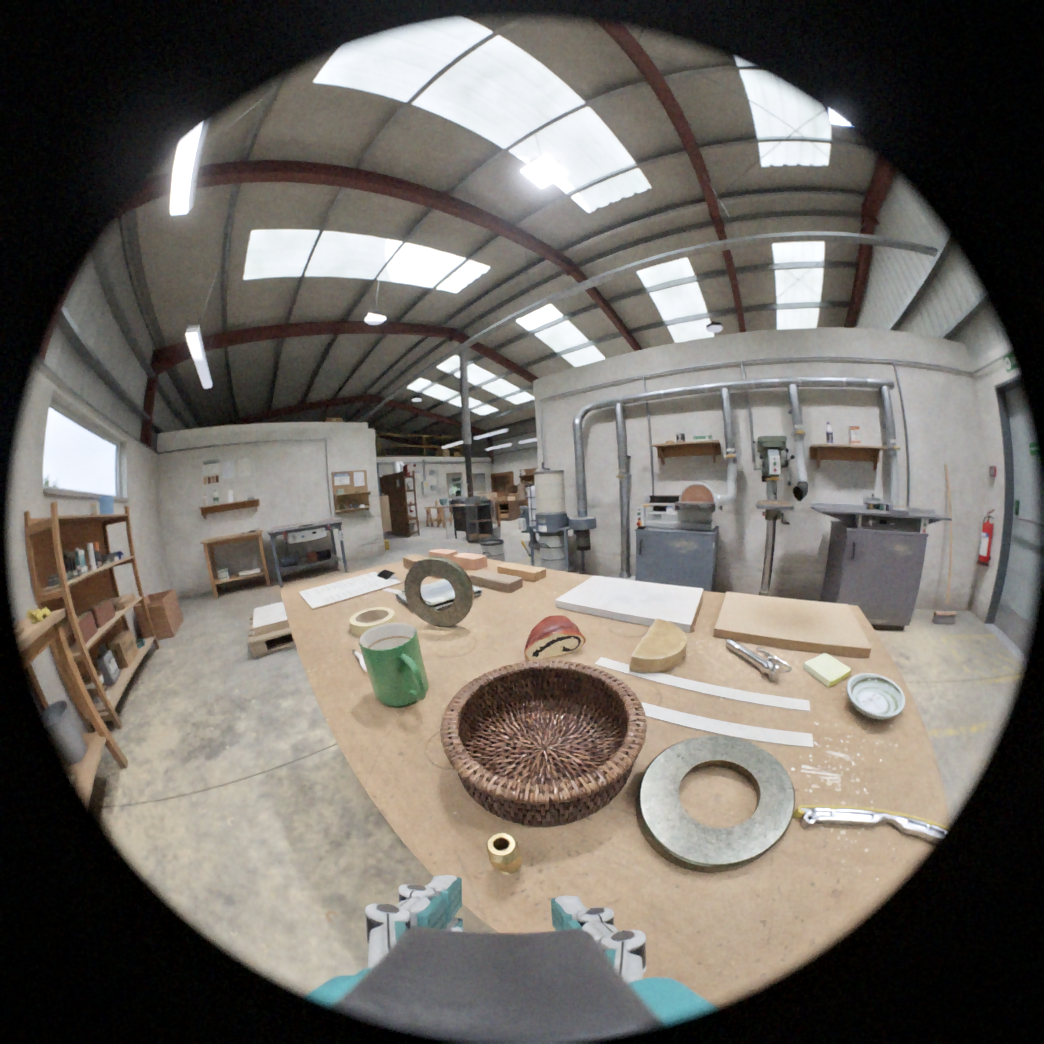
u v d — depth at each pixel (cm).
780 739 19.2
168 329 154.1
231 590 321.9
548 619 48.6
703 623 49.2
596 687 30.9
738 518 236.4
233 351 323.0
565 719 30.0
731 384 206.5
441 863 12.9
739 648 36.5
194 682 111.0
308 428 429.7
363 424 511.5
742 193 151.6
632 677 37.4
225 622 214.8
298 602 70.6
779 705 24.0
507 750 25.9
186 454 263.3
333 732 26.6
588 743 25.8
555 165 115.8
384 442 1462.6
